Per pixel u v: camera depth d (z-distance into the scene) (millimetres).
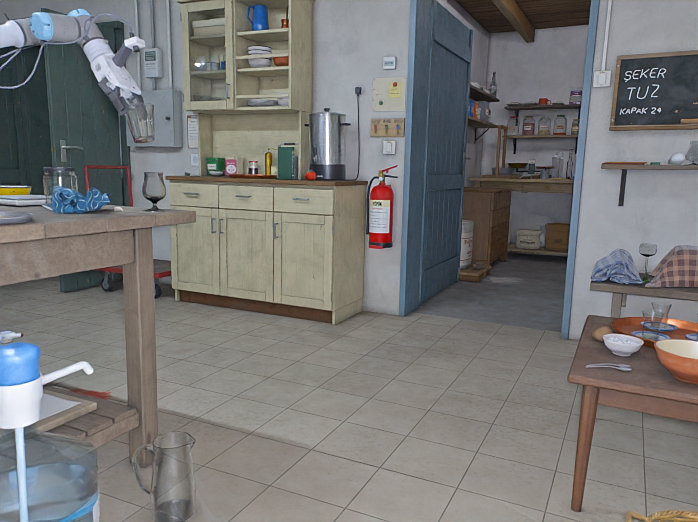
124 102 1482
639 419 2280
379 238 3584
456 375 2703
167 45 4290
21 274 1415
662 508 1687
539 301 4279
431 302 4167
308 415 2235
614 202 3143
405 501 1678
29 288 4354
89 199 1607
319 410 2282
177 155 4392
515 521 1599
